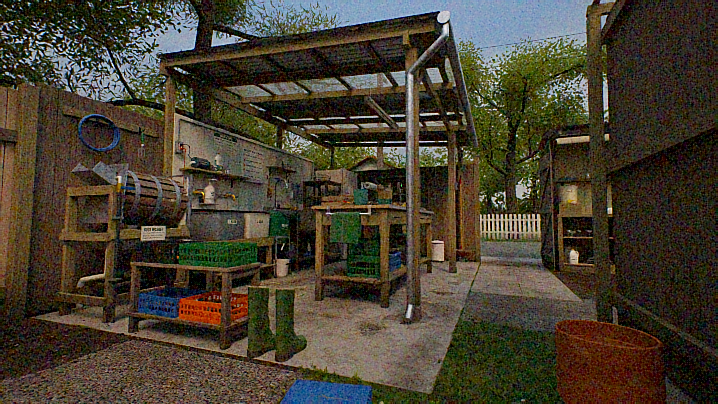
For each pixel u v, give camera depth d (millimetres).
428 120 4769
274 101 4441
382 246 2852
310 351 1880
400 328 2286
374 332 2202
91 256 2975
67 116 2837
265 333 1859
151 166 3496
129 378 1576
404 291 3496
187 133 3807
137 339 2091
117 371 1650
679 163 1427
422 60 2457
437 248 6034
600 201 2211
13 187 2533
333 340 2052
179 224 3150
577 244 5488
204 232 3542
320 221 3099
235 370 1647
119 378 1577
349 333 2180
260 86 4147
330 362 1734
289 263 4472
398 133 5972
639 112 1800
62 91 2811
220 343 1914
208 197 3897
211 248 1998
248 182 4720
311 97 4200
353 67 3353
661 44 1566
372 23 2648
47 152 2709
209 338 2092
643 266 1791
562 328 882
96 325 2374
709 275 1250
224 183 4304
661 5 1567
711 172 1224
